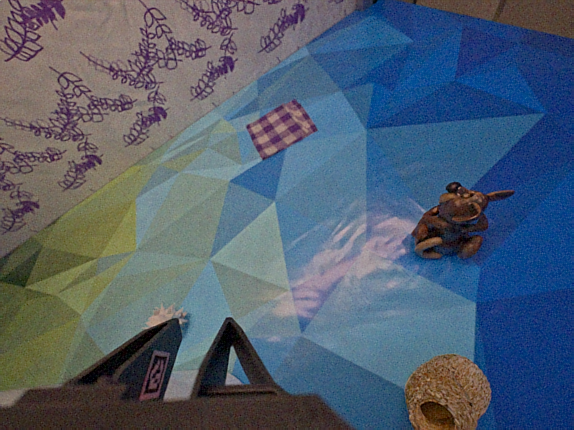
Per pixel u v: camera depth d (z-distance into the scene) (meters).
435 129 0.400
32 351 0.502
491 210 0.312
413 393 0.218
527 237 0.284
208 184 0.552
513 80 0.391
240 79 0.682
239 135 0.599
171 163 0.654
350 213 0.384
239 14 0.564
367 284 0.324
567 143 0.317
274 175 0.487
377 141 0.433
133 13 0.481
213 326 0.378
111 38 0.493
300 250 0.385
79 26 0.460
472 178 0.340
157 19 0.504
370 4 0.659
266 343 0.336
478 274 0.284
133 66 0.545
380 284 0.318
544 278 0.261
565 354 0.229
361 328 0.302
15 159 0.575
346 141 0.460
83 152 0.634
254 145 0.558
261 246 0.417
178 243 0.496
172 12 0.507
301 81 0.613
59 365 0.456
